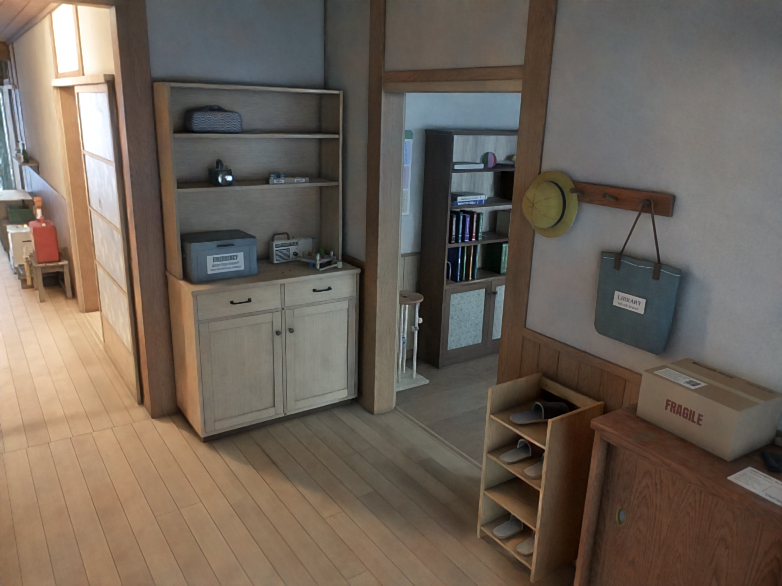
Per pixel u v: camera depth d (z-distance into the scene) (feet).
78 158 17.279
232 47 11.498
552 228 8.111
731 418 5.631
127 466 10.801
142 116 10.906
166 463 10.929
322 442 11.776
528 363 8.983
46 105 19.491
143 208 11.309
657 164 6.915
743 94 6.066
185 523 9.394
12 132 30.667
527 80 8.241
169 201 10.984
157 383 12.302
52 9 15.510
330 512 9.759
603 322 7.565
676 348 7.034
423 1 9.823
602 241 7.660
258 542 9.040
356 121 11.938
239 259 11.427
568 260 8.140
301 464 11.033
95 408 12.779
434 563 8.739
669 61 6.637
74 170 17.299
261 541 9.062
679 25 6.494
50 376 14.171
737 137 6.169
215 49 11.340
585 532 6.759
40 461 10.863
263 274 11.712
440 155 14.075
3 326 17.132
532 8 8.007
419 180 14.656
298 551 8.885
